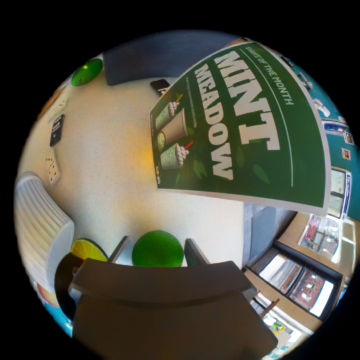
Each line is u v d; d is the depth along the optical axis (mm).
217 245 183
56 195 68
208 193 64
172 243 103
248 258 1634
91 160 86
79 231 93
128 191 113
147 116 98
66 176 73
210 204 158
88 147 79
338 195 886
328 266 548
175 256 98
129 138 99
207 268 55
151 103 94
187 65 61
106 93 61
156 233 106
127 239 96
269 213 1570
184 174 77
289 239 1715
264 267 1592
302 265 1126
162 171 102
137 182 115
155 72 65
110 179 101
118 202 111
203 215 157
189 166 70
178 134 69
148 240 96
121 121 88
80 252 64
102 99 63
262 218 1498
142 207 123
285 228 2055
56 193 68
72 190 81
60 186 70
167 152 87
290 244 1591
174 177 88
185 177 77
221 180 54
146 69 53
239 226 194
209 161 57
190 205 146
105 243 111
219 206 165
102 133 83
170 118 70
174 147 77
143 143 107
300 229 1763
